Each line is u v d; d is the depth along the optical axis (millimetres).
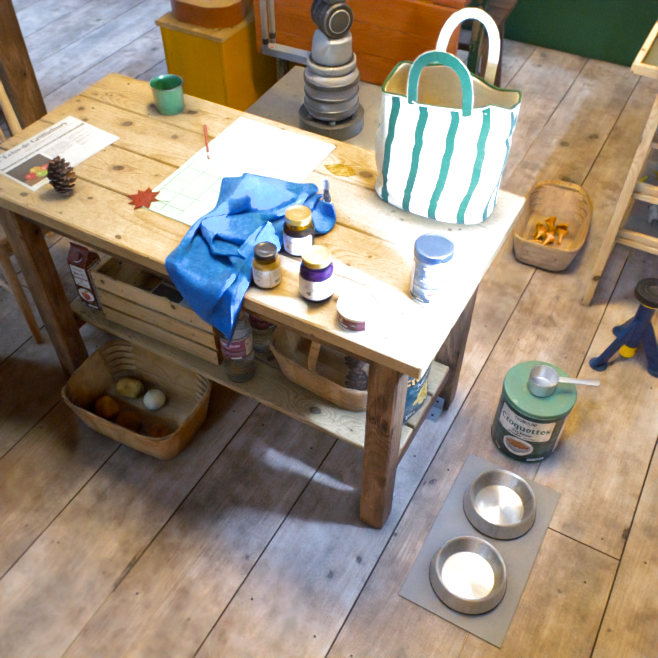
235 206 1641
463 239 1634
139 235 1654
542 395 1998
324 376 2071
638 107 3492
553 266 2683
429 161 1555
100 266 2107
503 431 2104
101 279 2094
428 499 2066
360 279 1548
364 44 2857
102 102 2060
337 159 1853
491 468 2128
